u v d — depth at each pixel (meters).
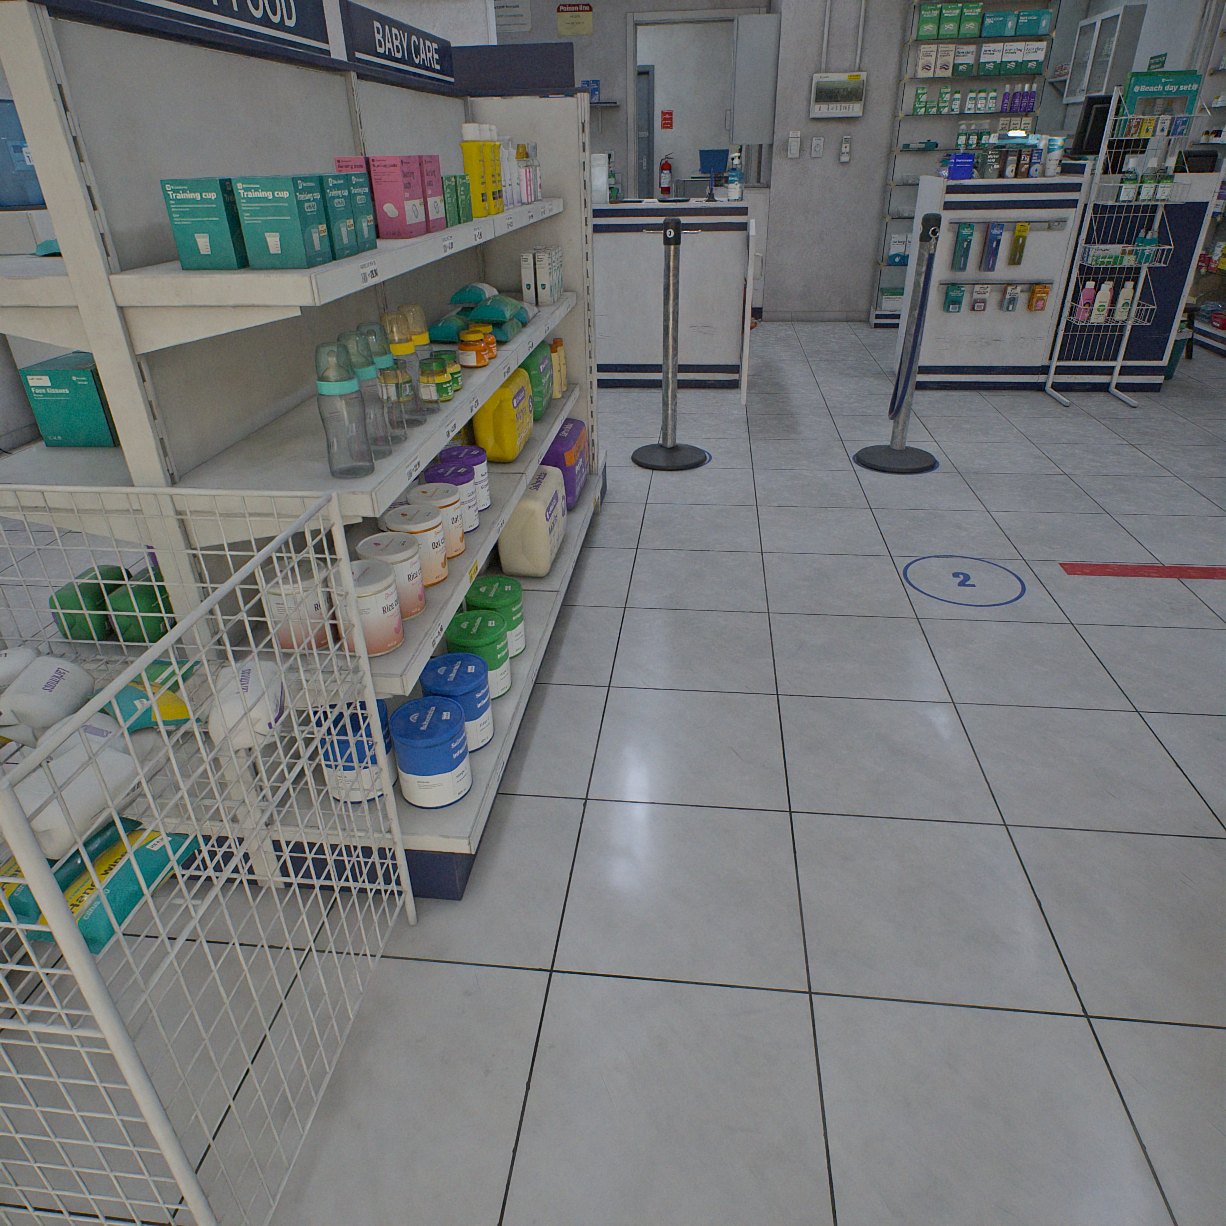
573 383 2.800
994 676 2.049
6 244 3.537
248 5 1.306
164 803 1.481
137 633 1.322
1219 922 1.393
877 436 3.763
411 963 1.354
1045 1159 1.073
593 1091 1.163
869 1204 1.032
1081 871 1.496
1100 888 1.461
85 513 1.106
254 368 1.358
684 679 2.065
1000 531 2.814
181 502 1.143
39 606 2.476
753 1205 1.034
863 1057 1.199
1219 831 1.575
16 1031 1.261
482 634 1.683
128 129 1.048
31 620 2.400
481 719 1.573
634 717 1.930
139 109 1.066
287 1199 1.050
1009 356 4.325
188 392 1.188
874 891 1.465
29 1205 0.862
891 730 1.868
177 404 1.164
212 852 1.477
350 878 1.155
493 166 1.843
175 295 1.006
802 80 5.569
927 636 2.222
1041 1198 1.034
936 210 4.040
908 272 4.551
